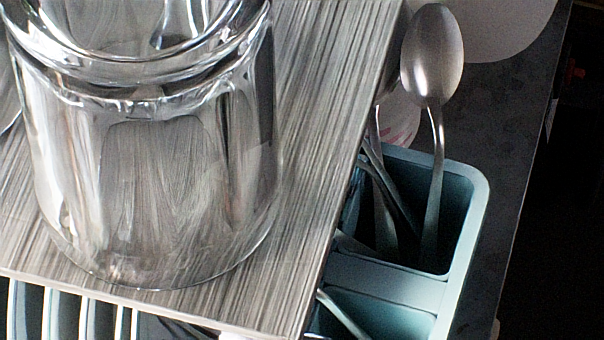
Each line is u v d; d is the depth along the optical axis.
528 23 1.132
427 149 1.098
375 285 0.967
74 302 0.898
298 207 0.590
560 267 1.910
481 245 1.064
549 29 1.144
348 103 0.611
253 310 0.570
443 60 1.004
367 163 1.007
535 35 1.139
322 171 0.597
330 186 0.594
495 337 1.706
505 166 1.092
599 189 1.953
